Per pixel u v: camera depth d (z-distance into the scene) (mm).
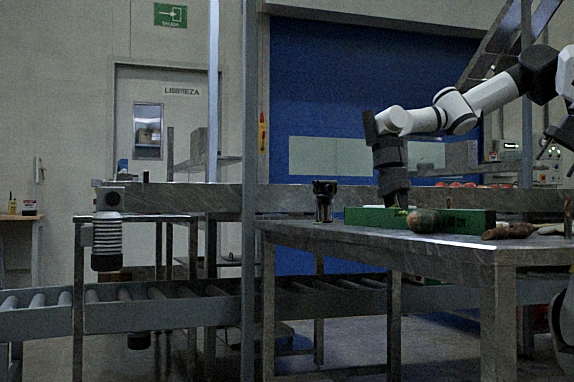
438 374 2955
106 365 3091
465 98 1726
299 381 2023
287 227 1693
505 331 887
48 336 1908
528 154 3273
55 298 2385
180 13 5315
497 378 880
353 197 2269
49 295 2378
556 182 6501
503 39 3645
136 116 9360
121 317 1986
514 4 3450
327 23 5752
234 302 2119
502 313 886
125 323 1990
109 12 5111
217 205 2089
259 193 2142
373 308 2305
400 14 5627
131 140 5192
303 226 1578
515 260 860
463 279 974
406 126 1663
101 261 1856
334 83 5751
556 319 1440
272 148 5509
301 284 2744
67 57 4985
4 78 4817
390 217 1429
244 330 2066
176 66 5289
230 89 5455
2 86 4810
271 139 5508
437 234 1173
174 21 5295
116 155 5145
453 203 2421
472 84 3897
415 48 6079
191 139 3494
